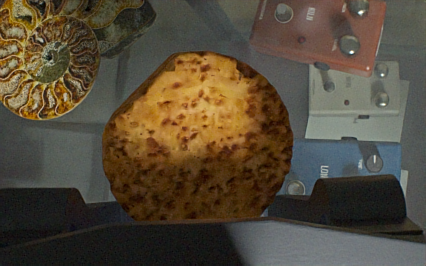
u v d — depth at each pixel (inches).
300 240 4.33
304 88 44.93
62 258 4.32
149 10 13.98
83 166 55.00
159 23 55.07
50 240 4.30
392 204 5.92
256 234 4.32
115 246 4.31
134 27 14.01
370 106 30.80
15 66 14.63
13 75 14.61
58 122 56.12
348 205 5.92
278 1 22.75
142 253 4.32
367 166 20.66
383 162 21.09
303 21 22.44
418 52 43.47
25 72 14.54
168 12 55.01
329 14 22.25
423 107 42.81
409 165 42.54
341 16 22.14
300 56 22.53
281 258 4.34
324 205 6.08
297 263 4.35
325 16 22.28
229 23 45.54
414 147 42.61
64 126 55.93
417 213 41.99
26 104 14.43
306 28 22.38
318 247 4.34
